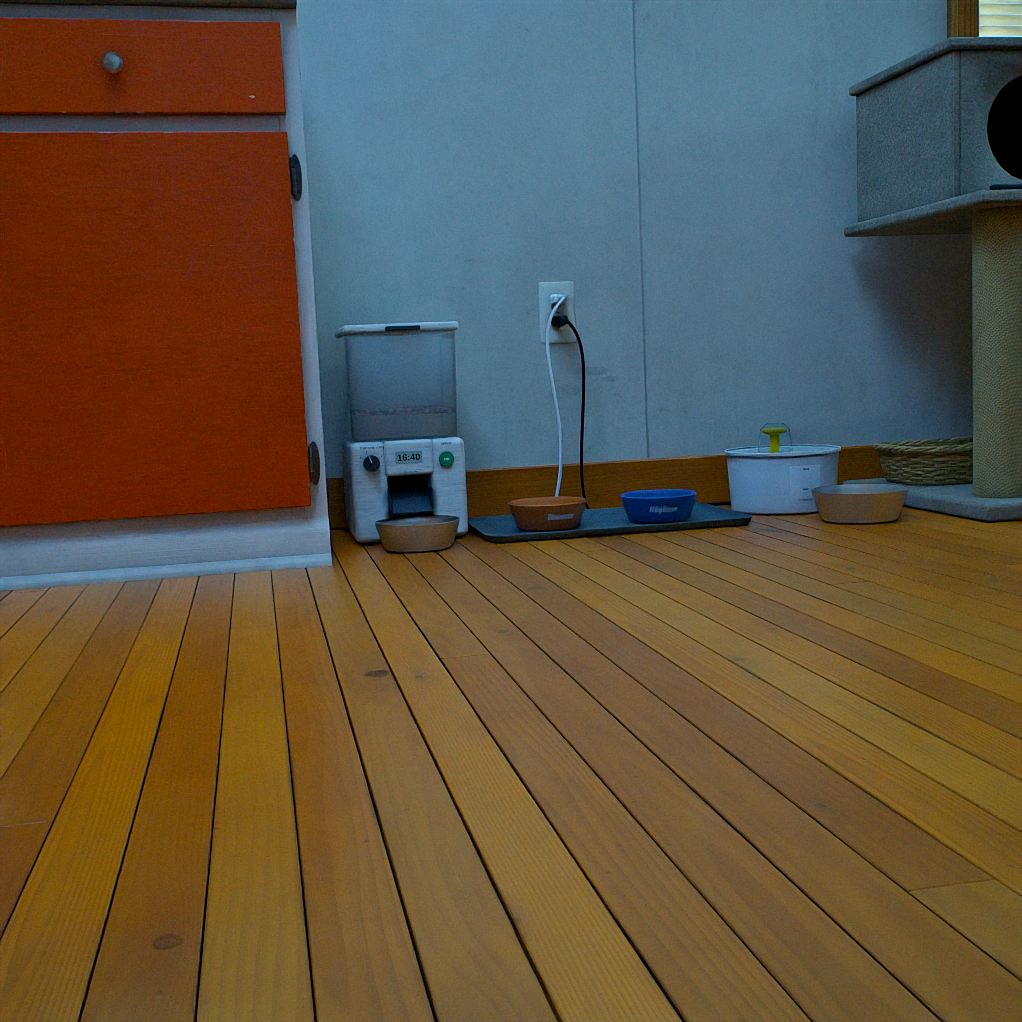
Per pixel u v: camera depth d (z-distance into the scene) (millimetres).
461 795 818
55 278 1731
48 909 670
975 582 1482
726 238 2382
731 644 1216
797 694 1026
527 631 1318
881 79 2229
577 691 1066
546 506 2066
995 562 1613
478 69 2255
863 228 2304
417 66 2233
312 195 2217
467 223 2278
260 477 1814
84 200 1729
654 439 2391
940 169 2077
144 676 1195
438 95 2245
